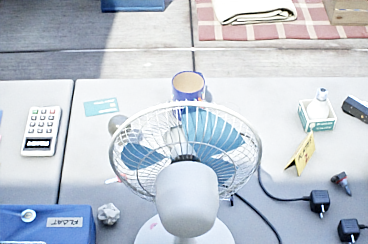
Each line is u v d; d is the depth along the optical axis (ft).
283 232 3.961
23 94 4.863
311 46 9.237
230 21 9.461
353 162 4.407
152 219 3.956
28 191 4.159
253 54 9.059
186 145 3.232
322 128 4.591
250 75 8.713
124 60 8.902
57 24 9.527
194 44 9.207
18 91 4.888
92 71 8.715
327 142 4.546
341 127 4.662
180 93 4.445
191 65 8.845
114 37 9.296
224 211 4.076
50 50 9.063
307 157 4.376
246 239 3.918
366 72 8.831
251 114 4.744
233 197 4.162
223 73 8.732
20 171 4.285
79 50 9.071
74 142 4.497
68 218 3.636
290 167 4.364
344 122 4.702
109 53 9.014
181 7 9.903
